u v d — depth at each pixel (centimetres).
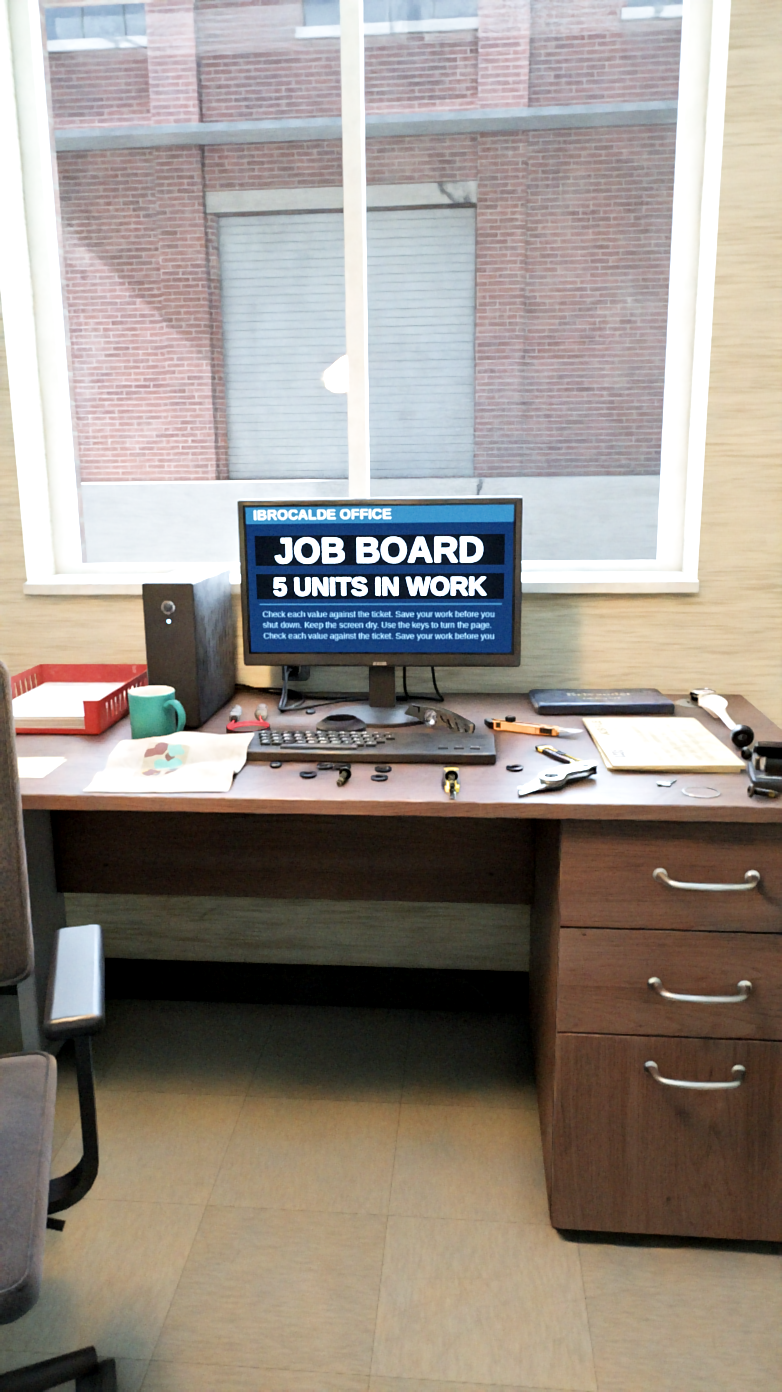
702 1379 138.0
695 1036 151.6
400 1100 199.3
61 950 116.8
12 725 130.0
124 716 198.0
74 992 107.3
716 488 202.0
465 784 152.5
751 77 185.8
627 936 149.2
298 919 231.1
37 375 223.9
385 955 231.0
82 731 184.4
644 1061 153.3
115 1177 178.8
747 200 190.2
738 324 195.0
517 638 187.0
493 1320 147.9
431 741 169.8
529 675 213.7
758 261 192.3
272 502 185.8
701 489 202.4
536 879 201.0
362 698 208.5
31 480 221.1
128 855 213.0
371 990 232.6
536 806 144.0
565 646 211.7
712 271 194.7
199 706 186.3
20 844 131.9
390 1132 189.7
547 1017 170.2
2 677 128.7
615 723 182.3
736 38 184.7
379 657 190.2
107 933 236.4
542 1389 136.8
